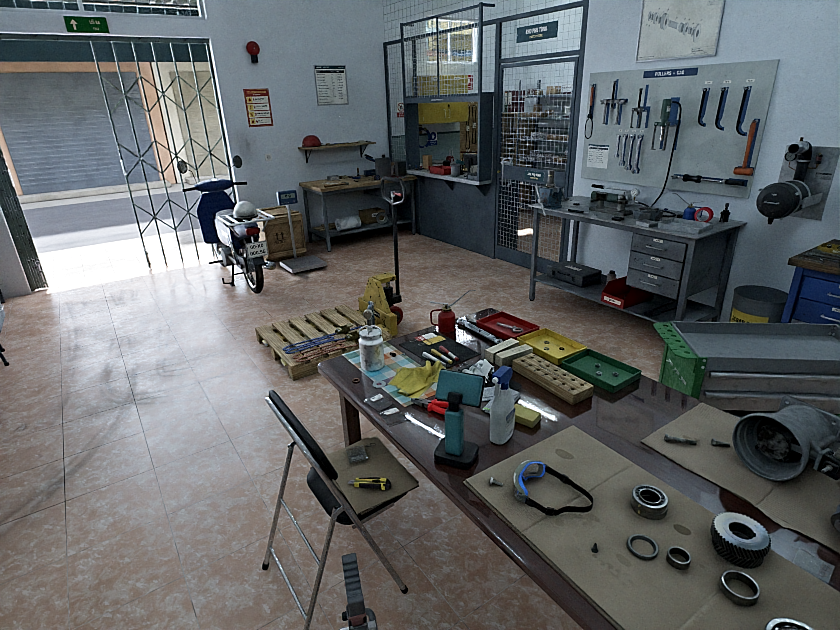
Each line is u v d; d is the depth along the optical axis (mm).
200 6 5402
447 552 2098
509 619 1819
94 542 2211
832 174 3034
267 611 1881
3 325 4529
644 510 1252
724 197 3581
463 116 7339
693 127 3617
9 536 2259
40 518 2353
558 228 7060
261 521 2290
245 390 3348
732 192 3509
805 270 2787
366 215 6788
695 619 1014
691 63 3542
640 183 4064
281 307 4691
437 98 5676
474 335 2284
